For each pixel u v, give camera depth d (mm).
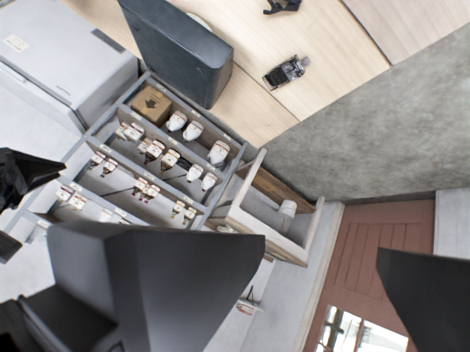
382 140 1209
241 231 1695
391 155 1272
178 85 305
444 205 1224
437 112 894
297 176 2087
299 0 183
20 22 1068
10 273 1279
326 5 182
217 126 1958
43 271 1387
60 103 1138
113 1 280
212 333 57
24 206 1088
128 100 1903
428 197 1415
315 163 1752
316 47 224
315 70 250
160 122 1786
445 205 1218
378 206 1770
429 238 1278
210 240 55
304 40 223
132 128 1539
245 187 1738
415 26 161
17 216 1063
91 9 311
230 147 1940
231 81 332
